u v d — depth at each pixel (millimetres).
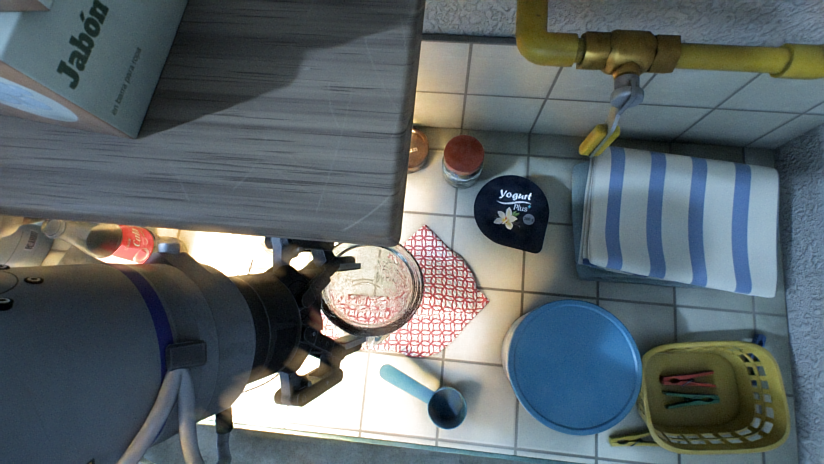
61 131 134
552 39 322
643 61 318
